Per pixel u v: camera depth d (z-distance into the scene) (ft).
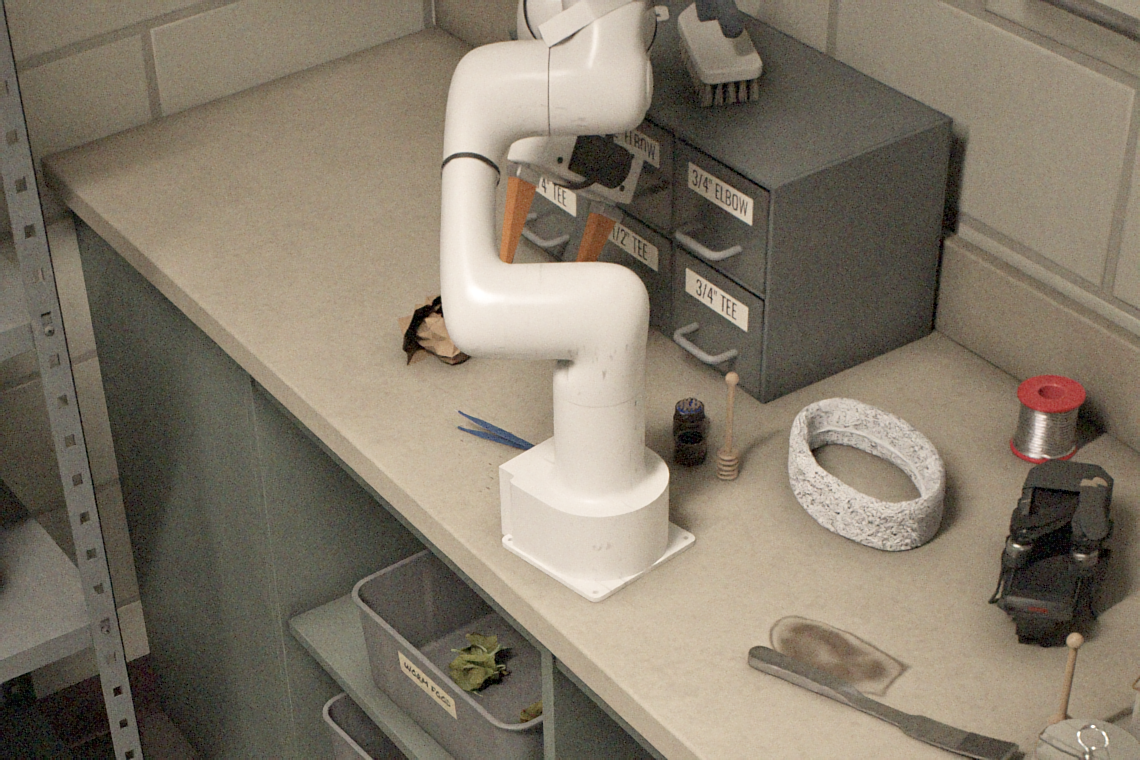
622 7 6.211
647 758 7.339
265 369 7.778
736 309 7.161
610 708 6.651
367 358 7.710
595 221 7.227
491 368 7.581
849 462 6.962
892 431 6.841
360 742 9.271
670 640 6.399
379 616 8.524
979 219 7.181
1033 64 6.715
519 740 7.749
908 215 7.096
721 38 7.266
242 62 9.354
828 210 6.913
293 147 8.963
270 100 9.304
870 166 6.898
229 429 8.631
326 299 8.039
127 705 8.909
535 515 6.610
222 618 9.622
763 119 7.086
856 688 6.162
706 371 7.432
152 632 10.680
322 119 9.124
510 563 6.750
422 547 9.123
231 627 9.558
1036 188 6.900
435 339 7.588
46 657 8.583
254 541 8.870
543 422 7.303
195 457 9.121
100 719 10.936
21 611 8.698
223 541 9.213
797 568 6.589
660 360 7.511
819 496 6.685
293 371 7.695
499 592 6.759
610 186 7.100
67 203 9.025
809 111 7.093
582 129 6.329
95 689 10.815
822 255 7.007
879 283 7.202
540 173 7.007
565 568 6.629
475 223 6.221
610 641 6.423
